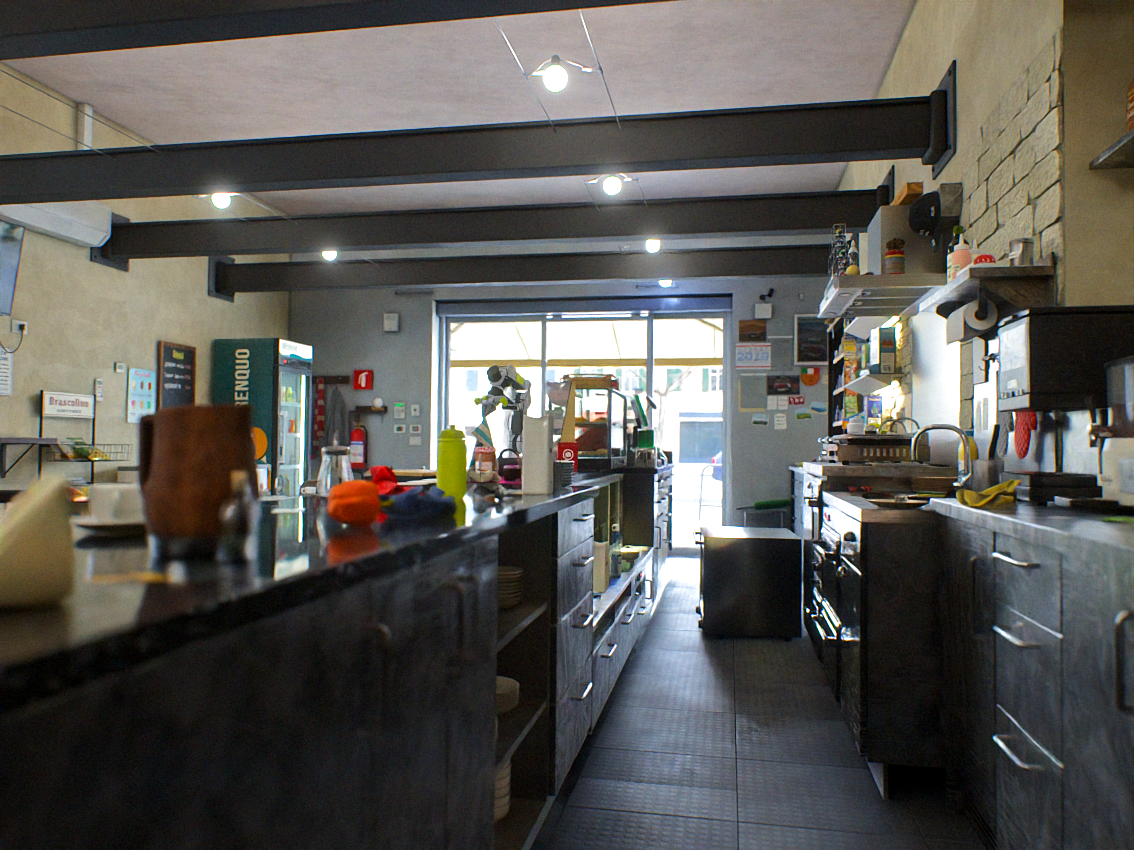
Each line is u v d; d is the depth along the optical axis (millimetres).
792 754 2947
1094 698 1435
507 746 1900
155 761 679
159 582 812
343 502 1333
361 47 5102
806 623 4370
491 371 3589
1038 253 2675
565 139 4146
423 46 5081
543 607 2217
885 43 4984
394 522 1458
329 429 8596
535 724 2265
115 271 6365
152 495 973
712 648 4489
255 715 823
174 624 670
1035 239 2699
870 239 4233
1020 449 2606
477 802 1556
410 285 7294
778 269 6682
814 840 2303
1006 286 2612
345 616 1015
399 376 8624
